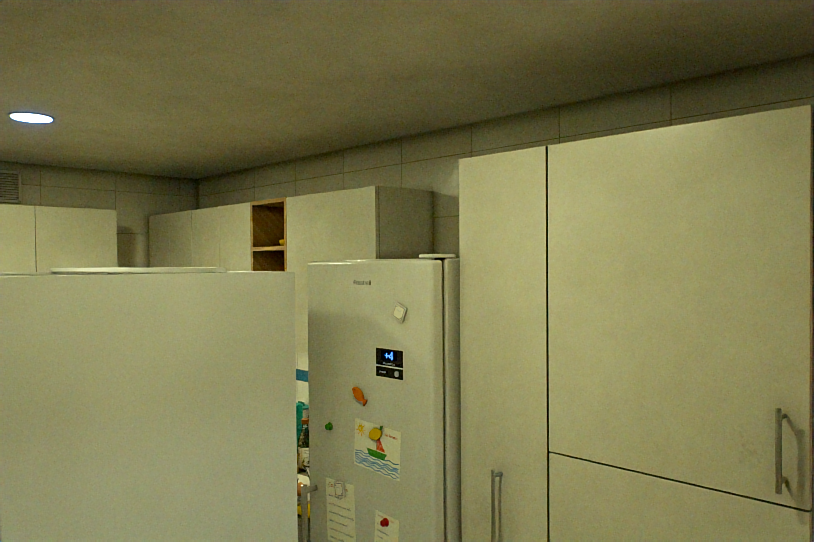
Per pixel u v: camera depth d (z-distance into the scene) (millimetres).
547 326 1699
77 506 1631
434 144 2741
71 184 3670
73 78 1921
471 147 2601
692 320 1430
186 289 1834
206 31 1544
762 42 1655
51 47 1647
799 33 1592
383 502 2006
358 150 3084
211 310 1890
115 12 1423
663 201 1471
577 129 2267
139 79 1937
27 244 3221
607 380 1576
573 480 1647
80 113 2362
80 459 1636
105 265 3487
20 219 3199
